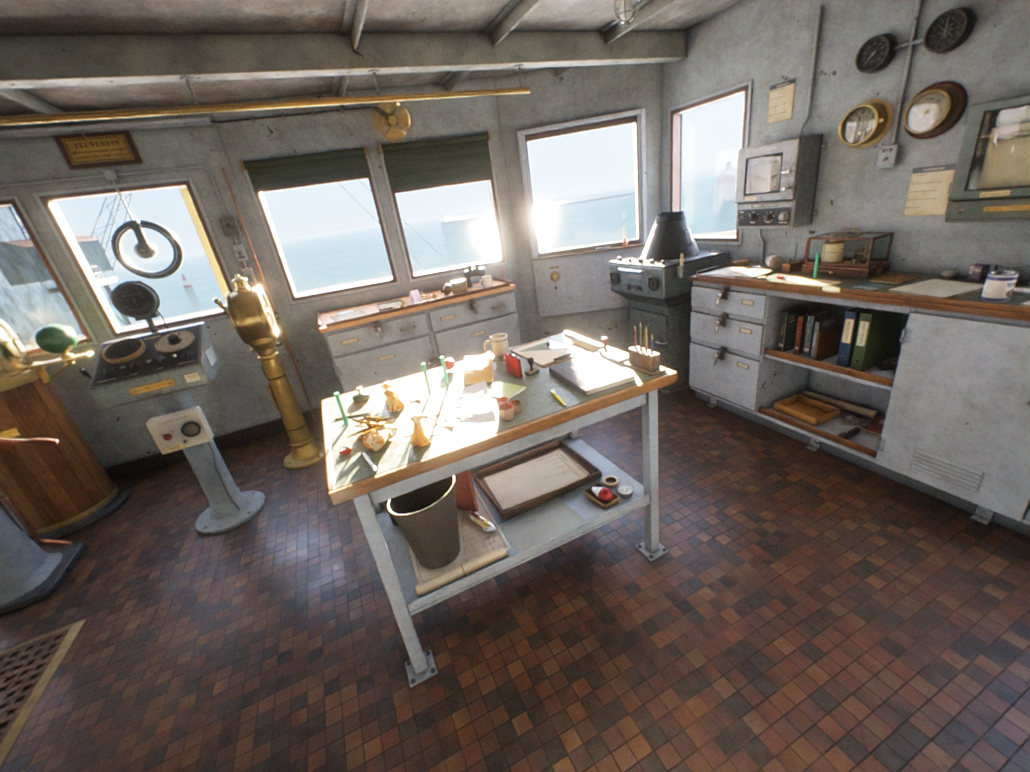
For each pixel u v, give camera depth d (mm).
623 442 2732
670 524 2028
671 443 2645
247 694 1558
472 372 1715
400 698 1468
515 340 3538
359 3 1791
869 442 2212
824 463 2272
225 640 1786
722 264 3002
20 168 2570
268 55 2012
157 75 1883
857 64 2044
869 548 1751
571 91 3216
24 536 2278
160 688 1629
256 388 3471
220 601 1987
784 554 1783
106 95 2422
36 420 2521
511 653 1559
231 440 3491
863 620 1487
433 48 2276
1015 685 1253
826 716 1249
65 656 1827
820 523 1906
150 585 2150
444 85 3159
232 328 3273
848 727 1218
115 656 1791
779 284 2244
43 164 2604
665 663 1450
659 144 3298
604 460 2072
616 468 1999
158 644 1815
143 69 1858
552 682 1445
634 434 2801
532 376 1685
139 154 2764
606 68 3137
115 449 3204
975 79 1757
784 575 1693
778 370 2591
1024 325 1505
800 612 1546
